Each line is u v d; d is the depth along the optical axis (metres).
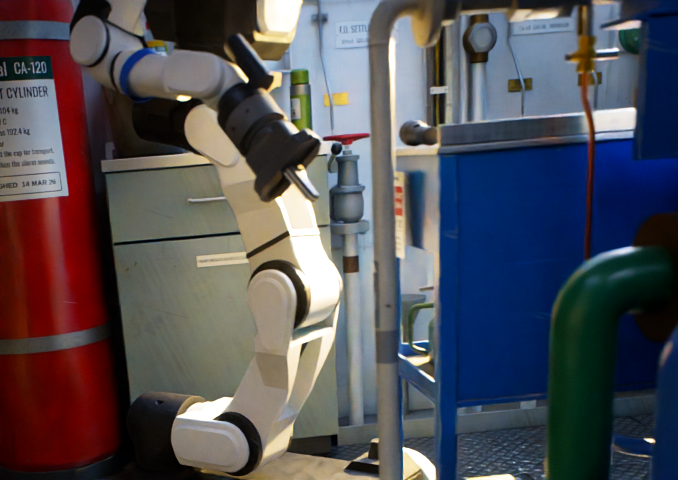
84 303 2.594
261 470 2.190
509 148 1.396
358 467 2.067
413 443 2.845
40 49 2.359
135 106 1.907
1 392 2.630
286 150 1.396
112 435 2.762
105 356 2.697
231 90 1.442
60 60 2.409
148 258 2.548
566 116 1.387
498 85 2.862
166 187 2.493
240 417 1.983
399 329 1.824
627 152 1.419
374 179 1.343
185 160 2.470
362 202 2.781
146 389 2.665
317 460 2.228
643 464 2.517
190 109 1.826
